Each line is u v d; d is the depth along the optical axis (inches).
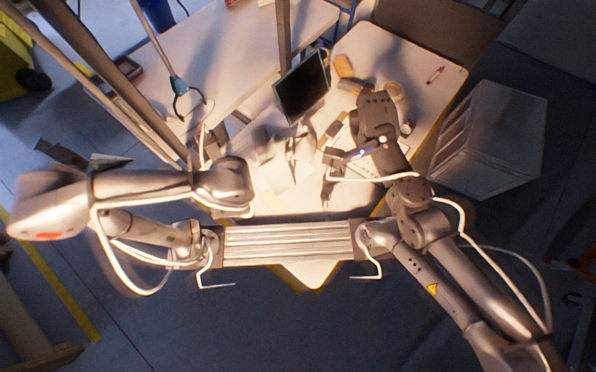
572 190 64.13
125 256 57.13
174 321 51.72
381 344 50.10
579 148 69.68
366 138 19.31
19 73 70.80
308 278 28.32
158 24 85.10
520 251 57.73
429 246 15.83
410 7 45.08
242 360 48.96
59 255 57.20
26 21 13.64
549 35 77.05
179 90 30.02
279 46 36.93
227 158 13.98
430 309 52.72
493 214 61.43
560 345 50.07
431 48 47.47
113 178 10.68
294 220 31.13
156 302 53.20
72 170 60.72
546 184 64.82
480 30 40.94
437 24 44.21
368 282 54.91
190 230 23.48
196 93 39.75
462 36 43.06
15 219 9.79
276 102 39.01
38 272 55.67
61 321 51.69
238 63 42.56
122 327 51.26
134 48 85.97
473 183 58.58
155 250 57.70
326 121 37.50
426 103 38.97
